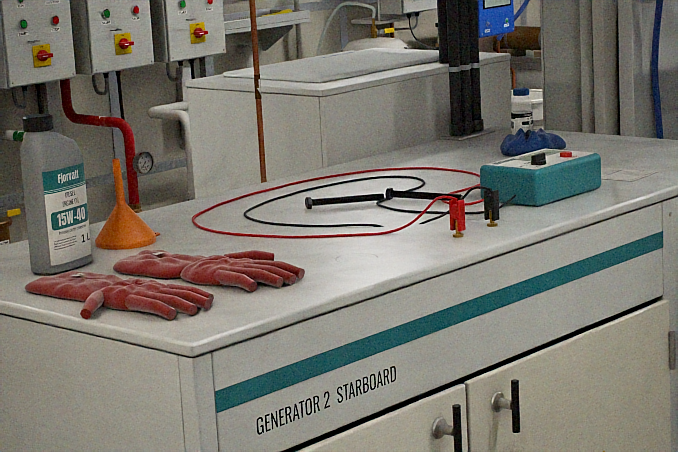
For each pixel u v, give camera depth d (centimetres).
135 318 228.9
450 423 255.5
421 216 284.9
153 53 545.9
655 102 386.0
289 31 642.0
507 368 265.0
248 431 224.9
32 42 500.3
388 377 245.6
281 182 323.1
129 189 528.1
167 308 226.3
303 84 353.5
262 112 357.1
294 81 359.4
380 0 654.9
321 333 233.7
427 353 251.8
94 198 579.6
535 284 270.5
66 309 235.7
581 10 386.7
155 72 594.1
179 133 605.6
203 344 216.5
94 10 516.4
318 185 318.0
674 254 301.7
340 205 297.9
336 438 236.4
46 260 255.8
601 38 380.9
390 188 299.2
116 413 229.2
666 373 301.3
